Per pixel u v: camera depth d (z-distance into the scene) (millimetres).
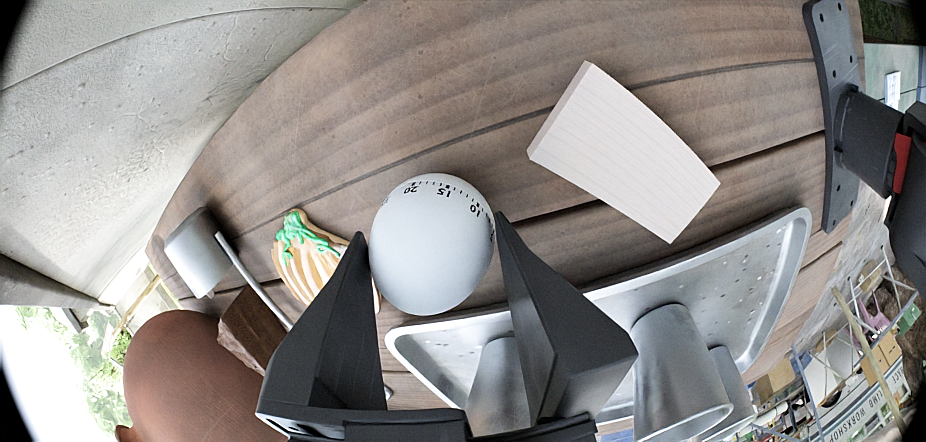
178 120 245
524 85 128
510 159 149
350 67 134
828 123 75
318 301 91
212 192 200
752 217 135
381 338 254
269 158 171
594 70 97
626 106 104
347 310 96
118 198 218
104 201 170
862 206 530
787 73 81
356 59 132
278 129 159
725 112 110
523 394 167
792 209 104
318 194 179
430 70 131
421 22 119
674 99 116
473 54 124
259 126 159
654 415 118
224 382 243
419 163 158
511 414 153
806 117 87
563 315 79
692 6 87
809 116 86
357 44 127
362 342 104
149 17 62
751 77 94
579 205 164
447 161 155
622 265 171
